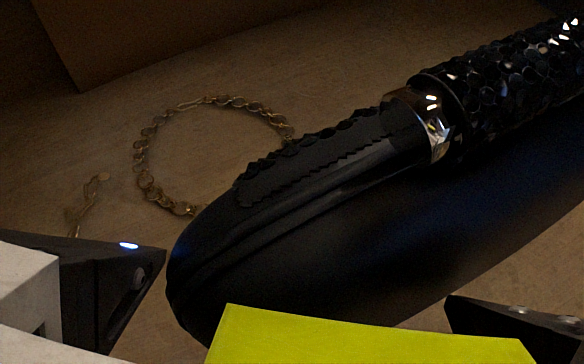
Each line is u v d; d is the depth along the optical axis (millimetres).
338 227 92
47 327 58
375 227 92
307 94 456
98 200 382
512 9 562
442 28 528
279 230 92
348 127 107
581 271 321
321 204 93
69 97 471
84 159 412
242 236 94
